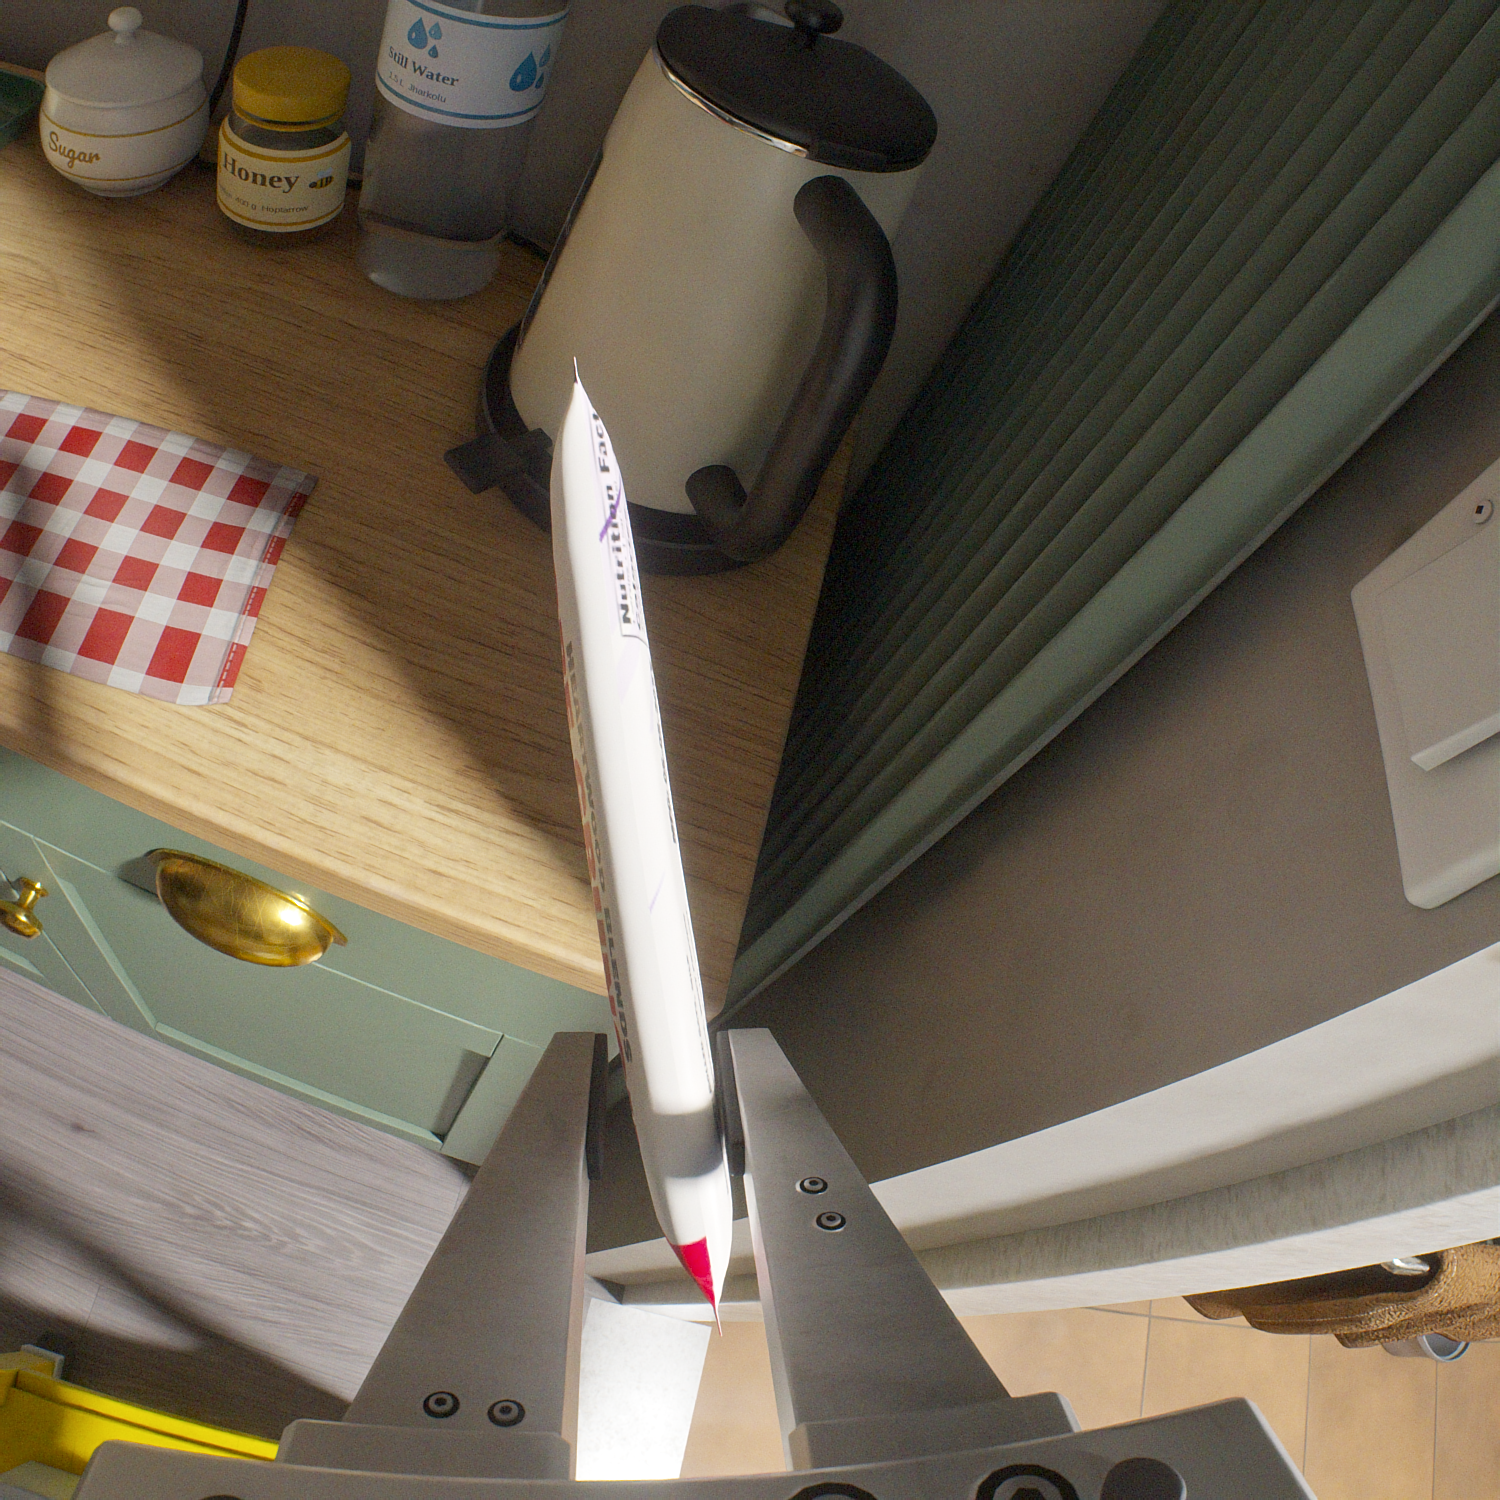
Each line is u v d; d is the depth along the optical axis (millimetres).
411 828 382
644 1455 865
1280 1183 287
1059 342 426
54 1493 463
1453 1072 213
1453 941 174
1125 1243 342
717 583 505
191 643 381
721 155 350
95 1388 707
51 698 347
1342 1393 1153
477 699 422
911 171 377
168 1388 737
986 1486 61
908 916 446
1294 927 221
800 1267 109
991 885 382
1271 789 248
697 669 473
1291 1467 60
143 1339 752
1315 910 216
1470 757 177
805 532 546
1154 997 261
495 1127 717
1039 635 339
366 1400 82
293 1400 779
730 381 420
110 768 345
